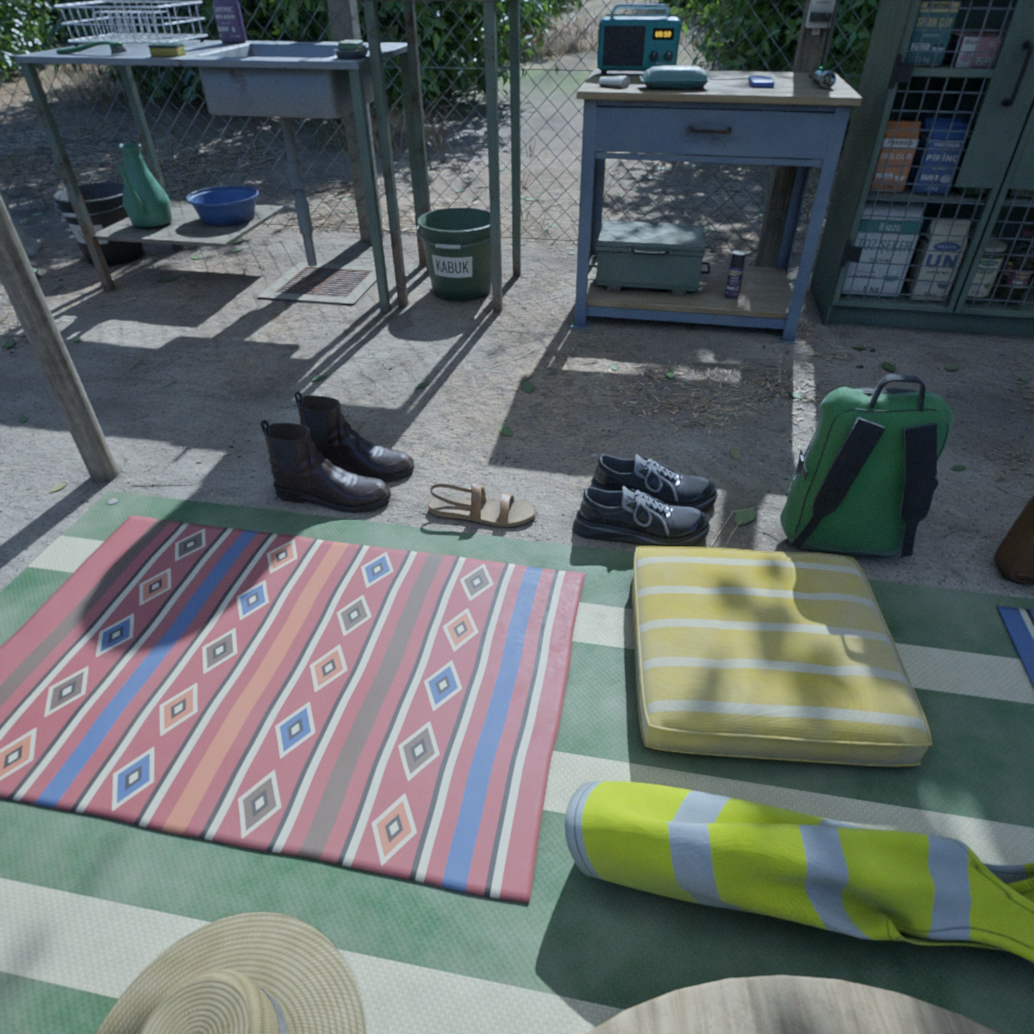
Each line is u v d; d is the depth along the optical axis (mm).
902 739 1150
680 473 1869
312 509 1763
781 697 1195
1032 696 1311
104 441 1816
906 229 2399
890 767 1200
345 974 959
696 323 2605
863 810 1141
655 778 1186
